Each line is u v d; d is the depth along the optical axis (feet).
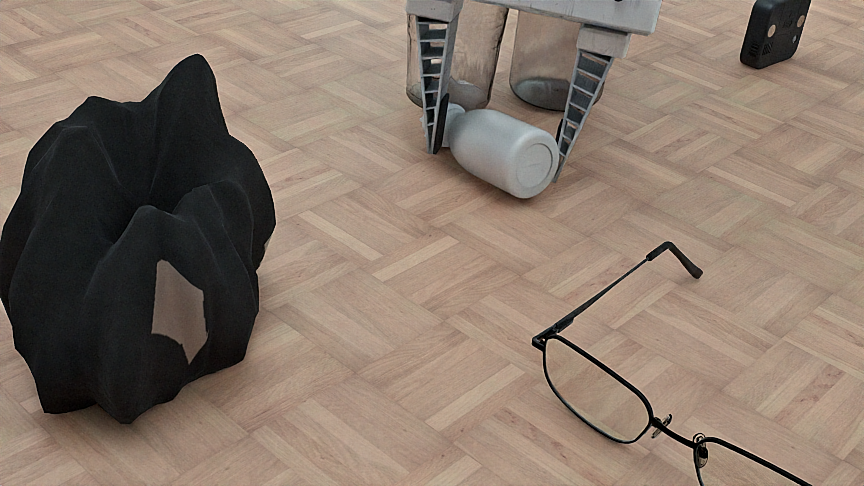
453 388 1.406
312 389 1.379
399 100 2.153
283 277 1.588
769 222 1.861
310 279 1.589
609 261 1.706
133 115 1.378
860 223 1.887
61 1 2.447
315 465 1.263
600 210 1.844
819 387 1.477
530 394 1.409
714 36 2.634
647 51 2.507
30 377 1.351
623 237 1.774
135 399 1.228
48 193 1.257
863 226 1.879
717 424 1.391
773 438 1.377
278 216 1.733
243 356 1.354
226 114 2.031
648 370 1.475
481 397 1.395
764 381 1.477
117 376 1.198
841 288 1.699
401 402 1.373
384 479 1.254
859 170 2.068
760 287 1.680
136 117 1.383
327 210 1.763
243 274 1.337
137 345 1.216
